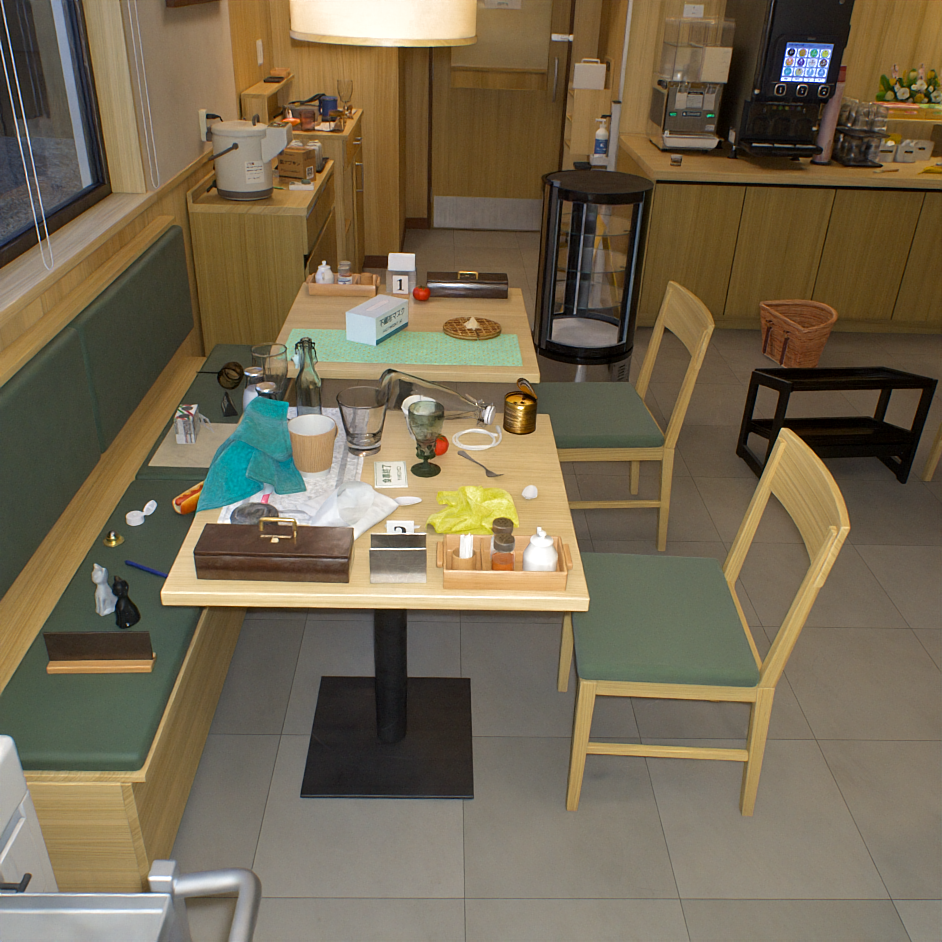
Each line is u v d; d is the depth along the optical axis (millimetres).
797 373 3522
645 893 1894
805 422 3639
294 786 2106
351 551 1622
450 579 1587
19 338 2076
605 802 2097
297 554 1572
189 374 3200
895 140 4883
